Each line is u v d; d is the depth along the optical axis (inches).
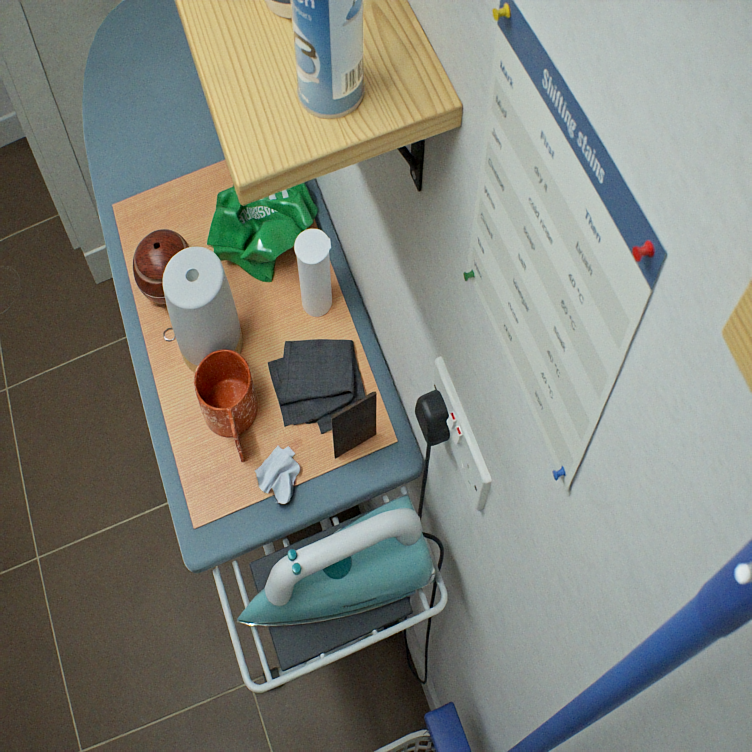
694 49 14.98
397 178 38.15
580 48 19.13
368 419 48.25
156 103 60.35
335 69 25.51
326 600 45.02
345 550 42.60
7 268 96.04
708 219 16.33
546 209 23.71
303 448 50.14
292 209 53.88
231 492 49.07
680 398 19.55
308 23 24.13
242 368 49.82
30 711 77.02
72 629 80.25
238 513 48.69
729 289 16.33
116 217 56.36
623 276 20.47
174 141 58.94
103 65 61.95
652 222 18.50
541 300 26.06
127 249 55.37
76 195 83.40
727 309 16.60
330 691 78.49
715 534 19.59
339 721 77.43
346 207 51.06
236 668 79.20
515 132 24.12
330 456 49.96
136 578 82.36
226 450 50.05
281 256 55.14
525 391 29.82
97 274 93.72
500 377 32.37
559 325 25.27
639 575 24.73
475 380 35.69
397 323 46.89
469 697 59.11
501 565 40.22
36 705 77.27
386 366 52.37
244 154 26.67
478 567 44.97
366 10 29.19
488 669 50.00
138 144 58.88
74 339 92.42
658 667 18.67
